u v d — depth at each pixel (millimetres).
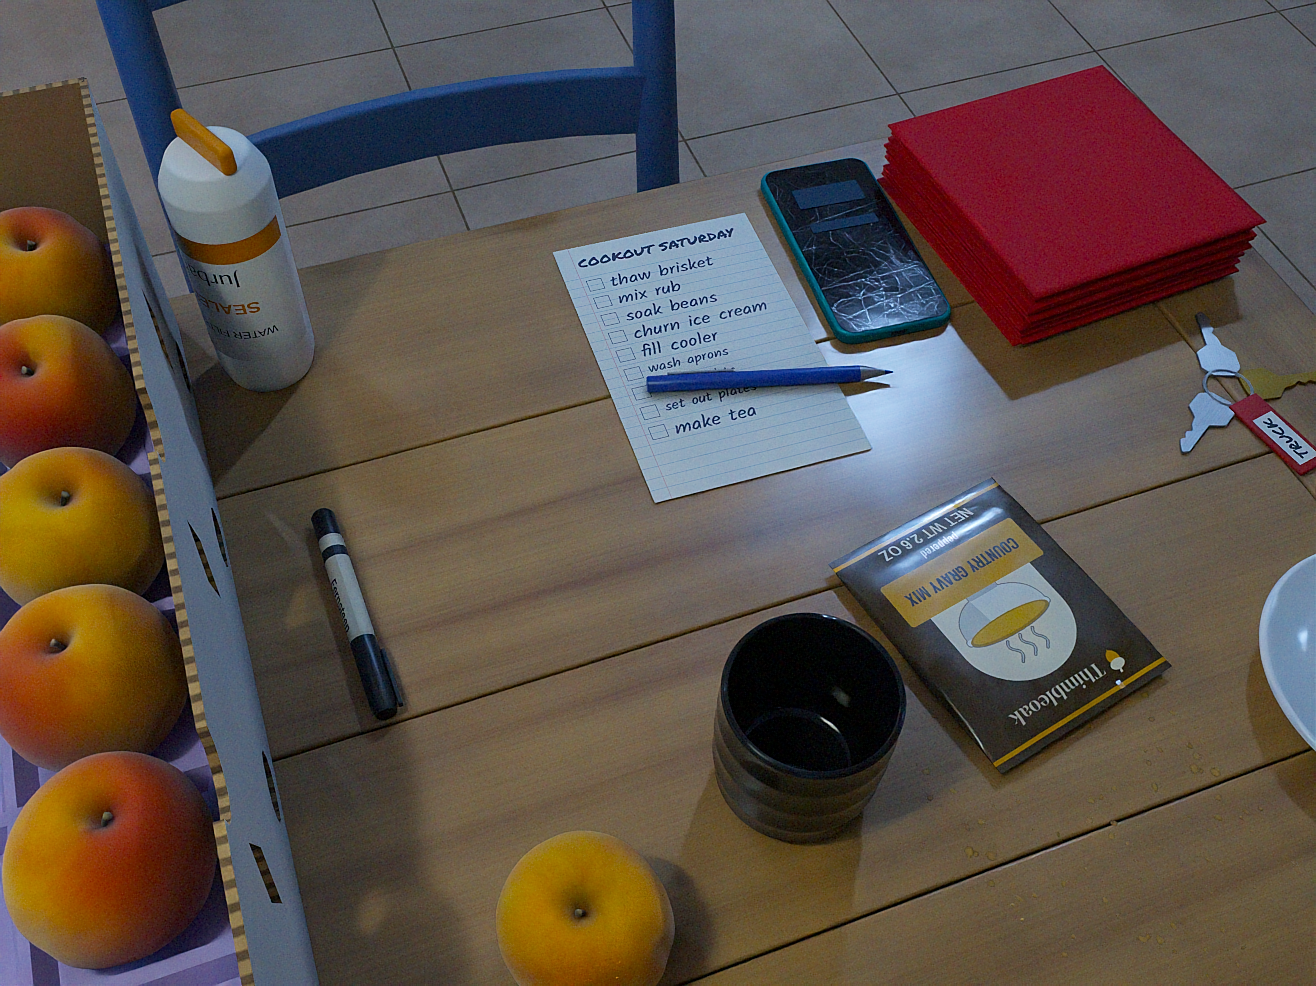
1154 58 2219
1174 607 669
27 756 492
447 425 726
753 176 858
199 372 744
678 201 841
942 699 625
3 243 611
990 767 614
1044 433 735
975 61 2199
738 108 2107
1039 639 644
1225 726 630
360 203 1949
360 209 1941
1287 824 601
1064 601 657
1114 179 799
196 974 471
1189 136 2097
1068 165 805
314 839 584
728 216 832
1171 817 602
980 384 756
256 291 673
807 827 559
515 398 739
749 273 802
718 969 557
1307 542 696
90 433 578
